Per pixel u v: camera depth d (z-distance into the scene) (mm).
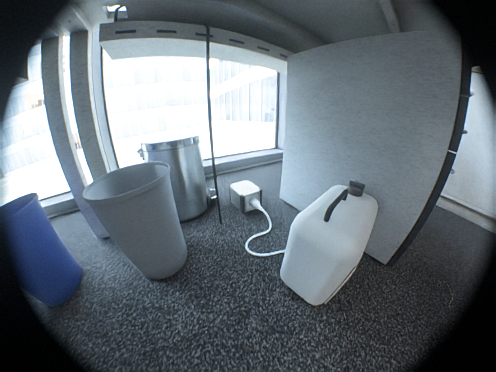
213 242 432
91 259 286
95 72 390
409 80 166
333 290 190
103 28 141
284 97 1110
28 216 110
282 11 269
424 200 193
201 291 281
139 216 214
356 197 260
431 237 327
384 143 254
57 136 206
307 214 224
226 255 387
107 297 207
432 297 156
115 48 199
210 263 359
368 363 104
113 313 179
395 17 141
